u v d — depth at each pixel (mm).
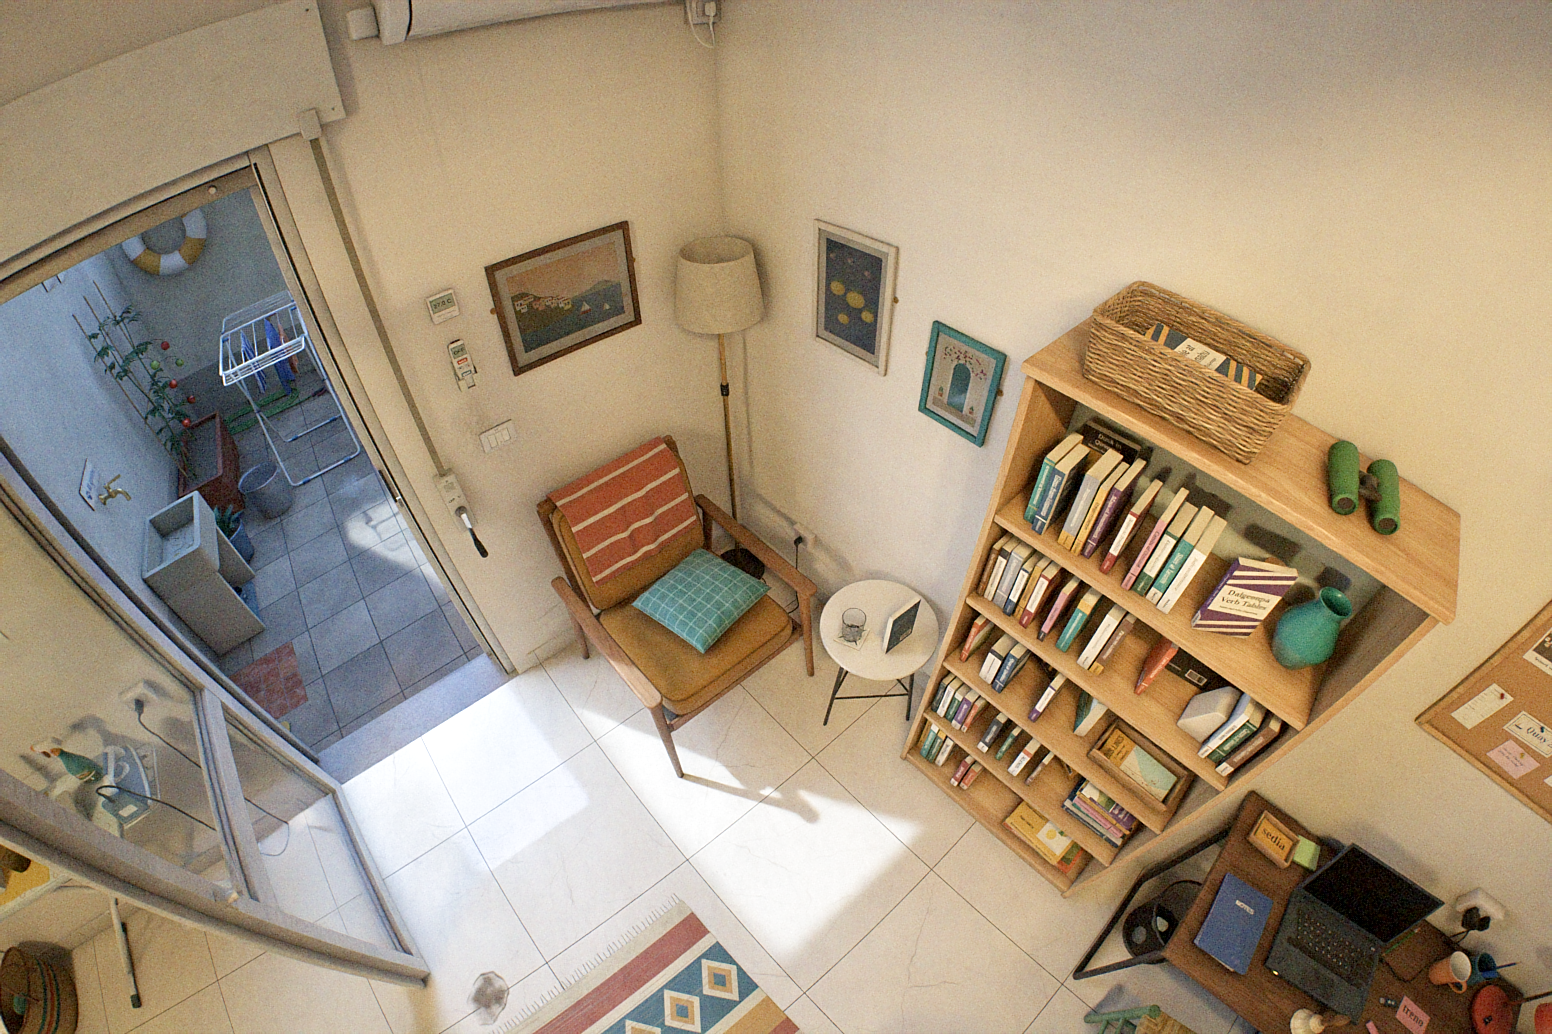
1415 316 732
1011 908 1814
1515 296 588
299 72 992
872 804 2125
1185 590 1149
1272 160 810
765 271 2012
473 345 1679
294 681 2422
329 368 1550
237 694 1758
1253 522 1114
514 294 1678
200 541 2226
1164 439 915
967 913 1815
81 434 1960
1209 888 1195
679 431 2448
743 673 2128
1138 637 1412
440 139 1314
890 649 1992
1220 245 953
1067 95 1028
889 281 1610
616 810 2108
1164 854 1767
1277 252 877
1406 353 767
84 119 731
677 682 2022
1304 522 774
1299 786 1251
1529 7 397
